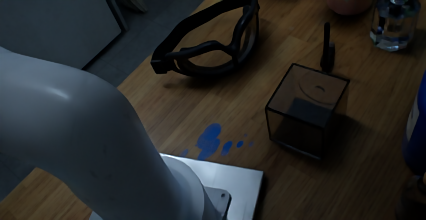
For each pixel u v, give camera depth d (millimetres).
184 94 635
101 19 1957
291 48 643
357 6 640
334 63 609
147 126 615
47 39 1778
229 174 526
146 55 2017
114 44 2114
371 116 546
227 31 695
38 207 574
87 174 288
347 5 631
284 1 708
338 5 638
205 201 437
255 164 541
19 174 1761
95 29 1955
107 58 2064
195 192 439
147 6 2235
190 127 597
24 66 299
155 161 355
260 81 619
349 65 601
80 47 1933
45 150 274
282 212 497
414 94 551
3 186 1742
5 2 1567
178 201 414
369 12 652
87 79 286
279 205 502
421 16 625
